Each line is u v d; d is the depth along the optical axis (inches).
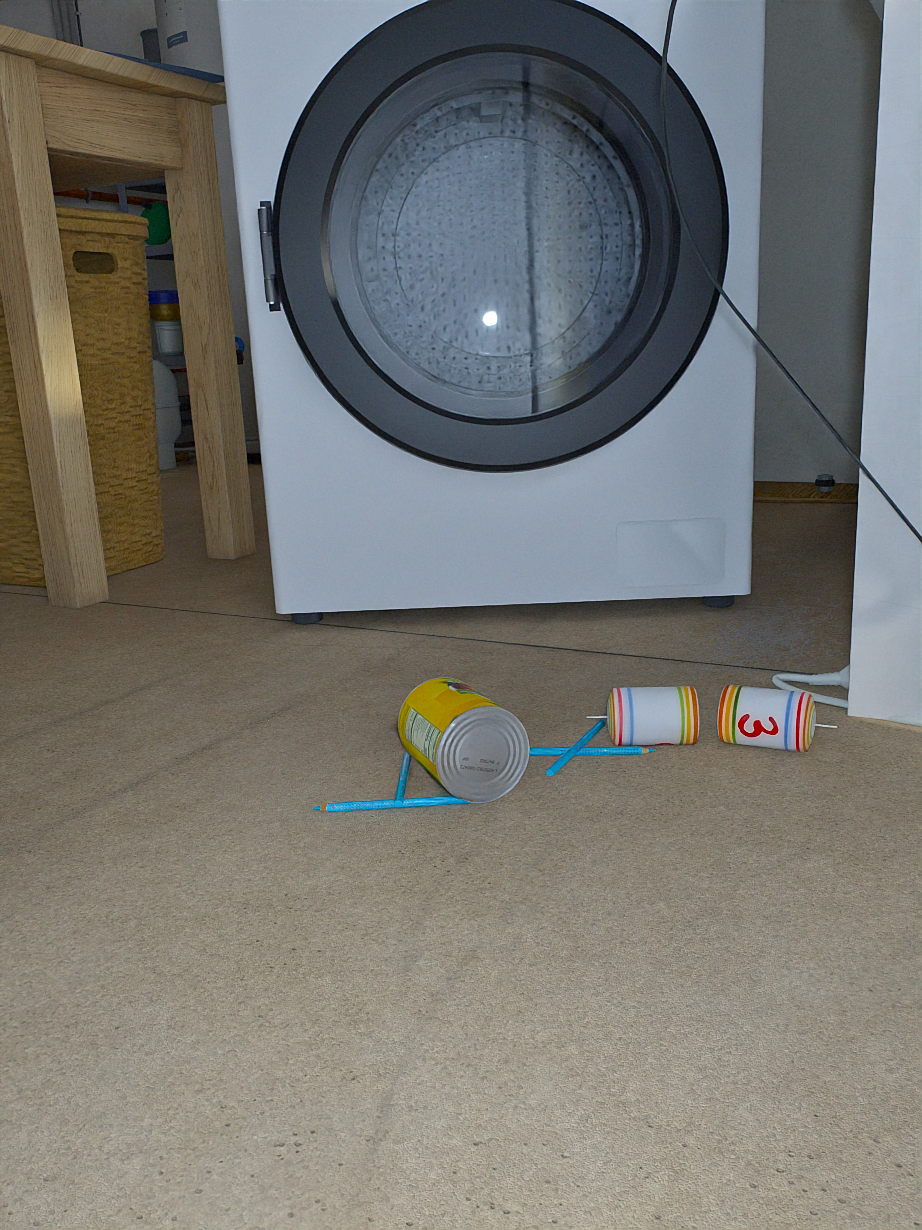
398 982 23.48
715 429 49.68
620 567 51.32
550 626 50.99
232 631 52.75
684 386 49.19
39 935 26.08
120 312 64.51
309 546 51.37
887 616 36.38
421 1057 21.02
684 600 54.60
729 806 31.22
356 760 35.91
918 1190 17.32
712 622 50.38
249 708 41.52
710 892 26.58
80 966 24.68
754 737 34.72
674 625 50.17
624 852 28.79
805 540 67.86
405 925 25.73
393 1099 19.90
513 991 22.97
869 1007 21.91
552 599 51.90
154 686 44.77
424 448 48.56
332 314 47.03
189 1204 17.72
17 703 43.42
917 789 31.78
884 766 33.49
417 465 50.29
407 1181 17.97
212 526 70.28
